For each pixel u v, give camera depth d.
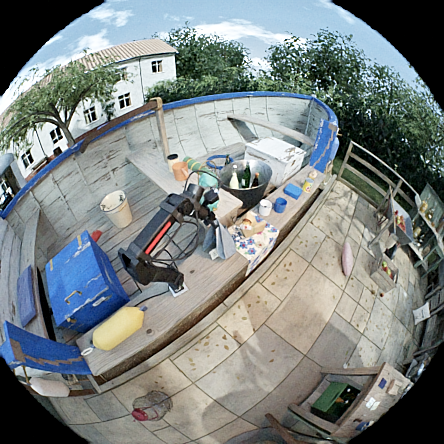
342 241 1.956
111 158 1.442
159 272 0.548
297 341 1.230
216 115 1.993
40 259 1.045
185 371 1.086
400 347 0.670
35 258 0.635
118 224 1.223
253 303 1.531
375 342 0.949
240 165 1.474
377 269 1.425
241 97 1.981
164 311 0.723
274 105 2.224
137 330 0.646
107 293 0.679
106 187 1.516
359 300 1.385
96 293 0.614
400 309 1.081
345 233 2.043
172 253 1.127
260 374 1.052
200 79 11.814
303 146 2.493
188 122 1.847
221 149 2.109
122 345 0.580
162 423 0.616
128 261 0.480
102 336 0.502
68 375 0.564
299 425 0.506
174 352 1.189
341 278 1.612
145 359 1.122
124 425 0.454
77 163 1.155
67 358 0.346
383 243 1.872
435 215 0.935
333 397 0.496
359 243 1.913
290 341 1.242
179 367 1.110
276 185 1.562
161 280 0.582
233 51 11.701
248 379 1.027
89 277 0.662
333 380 0.727
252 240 0.982
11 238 0.633
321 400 0.568
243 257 0.917
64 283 0.616
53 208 1.120
